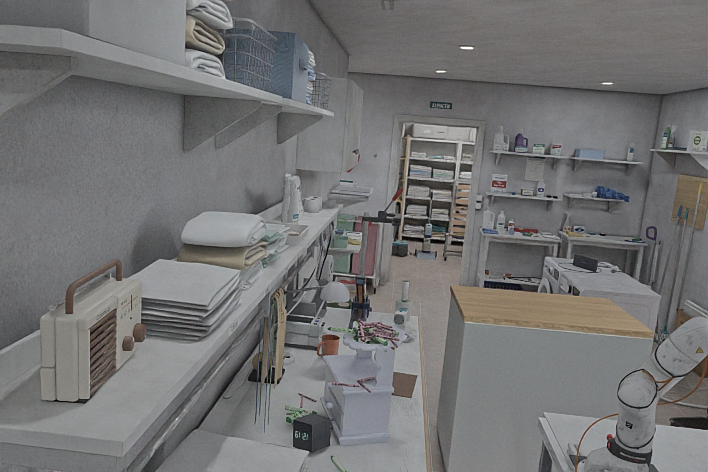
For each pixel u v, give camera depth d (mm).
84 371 806
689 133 5752
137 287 981
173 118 1551
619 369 3176
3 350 850
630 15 3021
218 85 1120
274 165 2806
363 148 7216
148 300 1080
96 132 1174
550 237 6843
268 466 1529
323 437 1850
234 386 2268
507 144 6903
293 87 1856
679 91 6355
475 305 3388
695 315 5454
